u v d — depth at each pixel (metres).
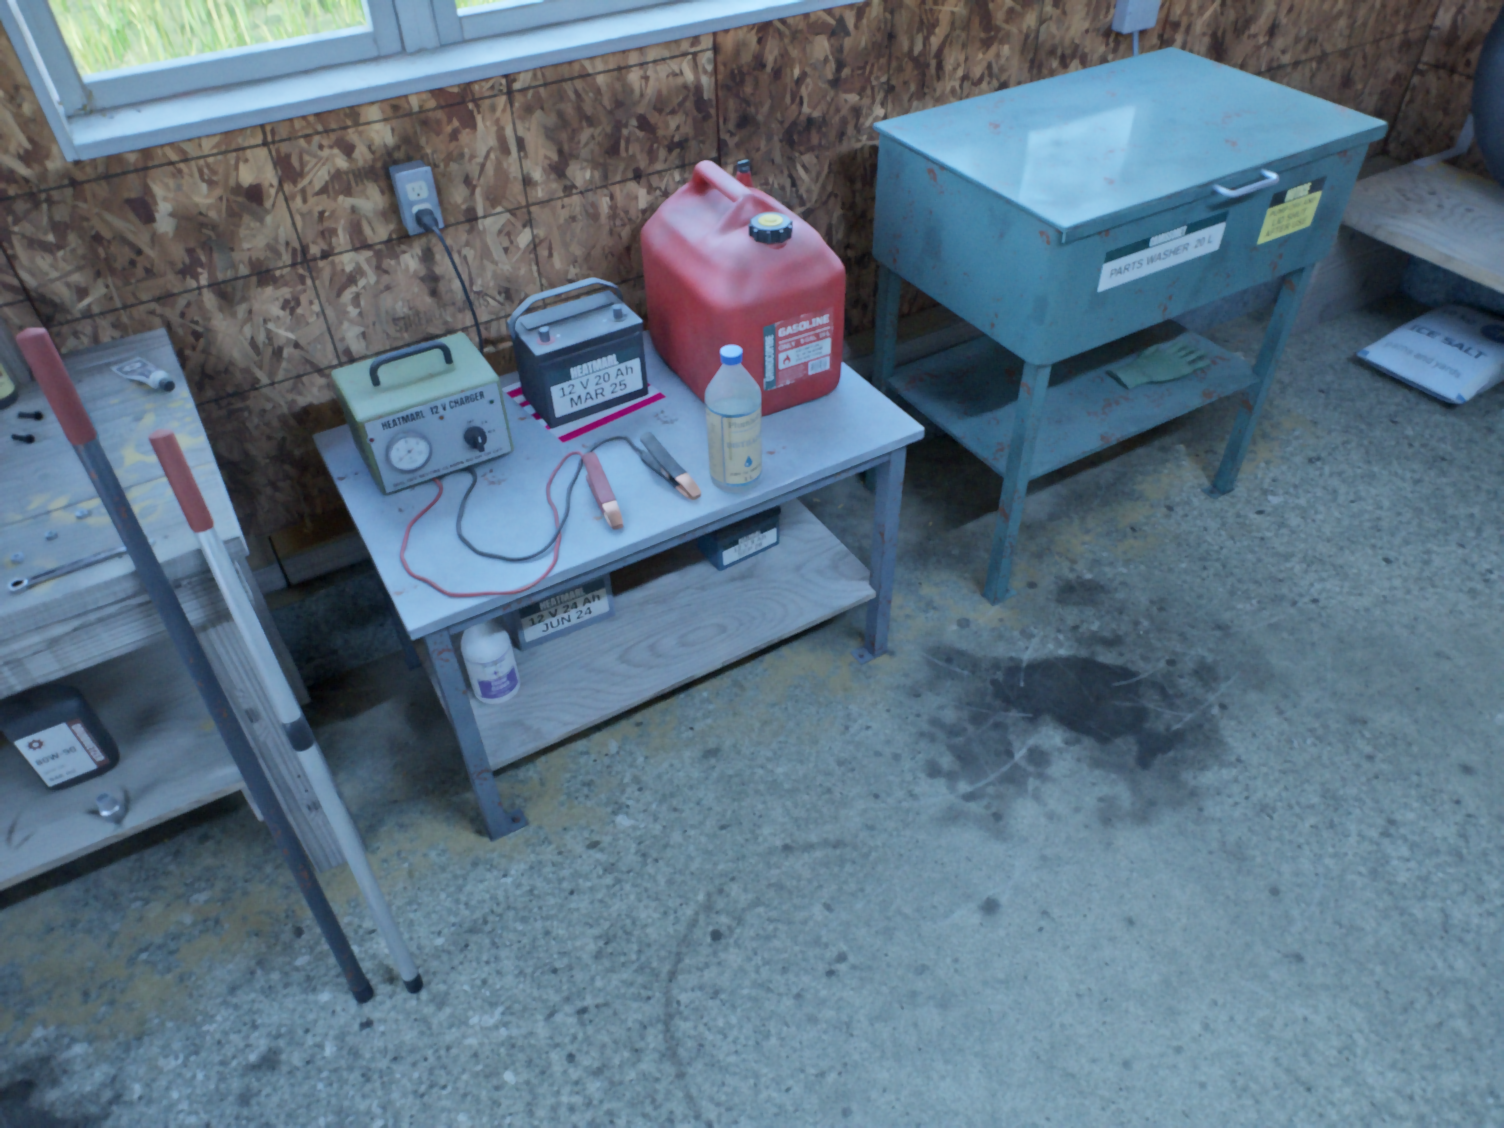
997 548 2.249
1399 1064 1.610
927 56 2.231
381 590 2.112
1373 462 2.686
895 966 1.739
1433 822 1.917
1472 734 2.059
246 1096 1.609
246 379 1.887
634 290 2.196
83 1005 1.718
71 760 1.629
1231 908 1.802
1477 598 2.328
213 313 1.792
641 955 1.761
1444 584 2.361
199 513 1.312
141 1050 1.663
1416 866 1.853
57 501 1.425
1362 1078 1.596
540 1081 1.616
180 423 1.553
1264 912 1.796
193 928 1.813
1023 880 1.848
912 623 2.306
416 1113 1.586
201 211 1.692
